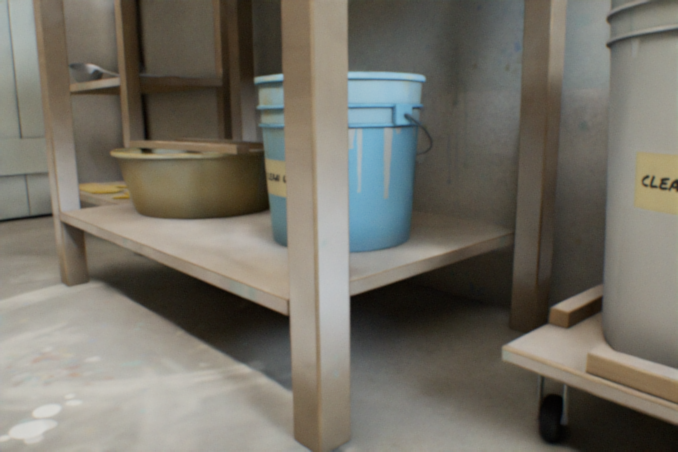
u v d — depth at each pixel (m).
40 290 1.109
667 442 0.573
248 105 1.372
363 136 0.711
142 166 0.971
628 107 0.490
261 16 1.383
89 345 0.843
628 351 0.517
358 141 0.710
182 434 0.605
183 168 0.954
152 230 0.907
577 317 0.607
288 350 0.823
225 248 0.781
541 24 0.779
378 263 0.695
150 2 1.806
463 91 0.988
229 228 0.917
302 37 0.490
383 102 0.710
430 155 1.063
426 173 1.076
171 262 0.749
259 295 0.600
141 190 1.002
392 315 0.961
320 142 0.504
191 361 0.787
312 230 0.518
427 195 1.082
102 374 0.747
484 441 0.586
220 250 0.769
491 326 0.905
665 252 0.464
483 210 0.994
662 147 0.454
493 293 1.004
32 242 1.542
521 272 0.861
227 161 0.967
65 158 1.093
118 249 1.452
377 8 1.105
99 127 2.048
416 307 0.998
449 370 0.752
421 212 1.043
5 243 1.533
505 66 0.921
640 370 0.457
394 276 0.676
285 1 0.500
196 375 0.745
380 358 0.792
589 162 0.842
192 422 0.629
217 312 0.983
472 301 1.026
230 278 0.641
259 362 0.783
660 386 0.445
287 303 0.565
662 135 0.452
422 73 1.048
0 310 0.996
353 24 1.159
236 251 0.763
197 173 0.960
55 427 0.617
